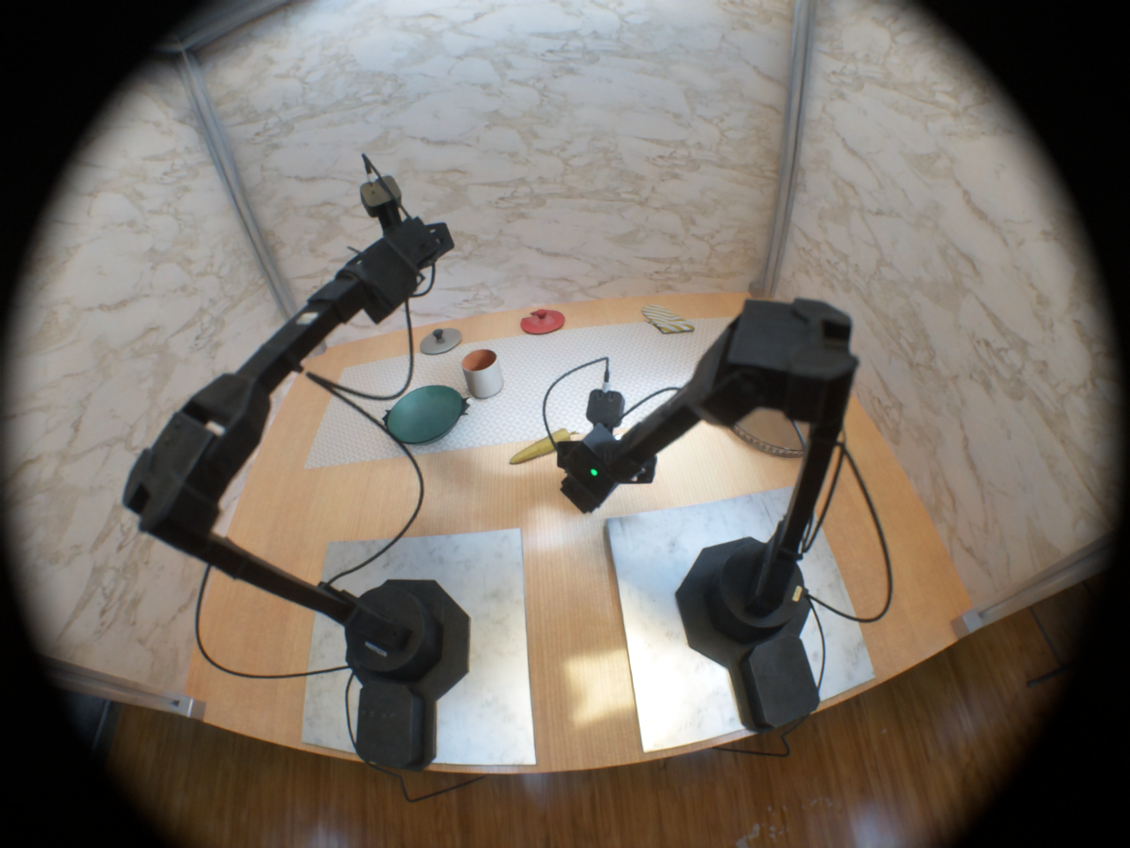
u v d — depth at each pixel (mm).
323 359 1069
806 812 692
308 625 542
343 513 693
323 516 691
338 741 406
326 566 605
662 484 681
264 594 578
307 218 793
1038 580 278
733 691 431
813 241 803
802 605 485
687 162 800
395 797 840
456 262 975
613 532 617
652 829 754
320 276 930
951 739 686
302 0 390
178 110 426
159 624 428
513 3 485
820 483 272
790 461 682
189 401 221
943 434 506
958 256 394
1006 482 366
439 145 727
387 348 1052
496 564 597
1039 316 277
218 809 704
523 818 808
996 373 370
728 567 474
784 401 216
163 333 516
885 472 633
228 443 191
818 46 486
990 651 822
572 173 820
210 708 418
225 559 218
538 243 961
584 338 979
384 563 607
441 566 600
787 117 668
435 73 589
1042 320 274
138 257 427
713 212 906
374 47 512
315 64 506
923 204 430
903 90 360
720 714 413
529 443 769
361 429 841
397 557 614
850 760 763
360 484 737
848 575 518
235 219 698
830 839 613
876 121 451
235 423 194
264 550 642
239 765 833
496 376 836
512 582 576
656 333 973
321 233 836
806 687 372
